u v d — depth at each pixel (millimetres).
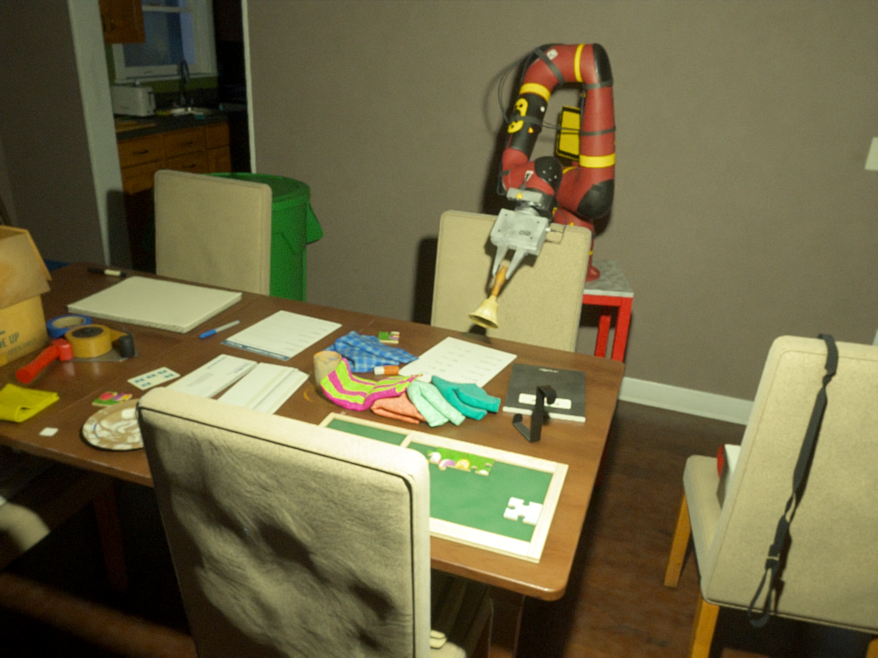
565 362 1956
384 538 985
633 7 2798
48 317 2059
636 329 3264
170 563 2239
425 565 1024
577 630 2073
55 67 3816
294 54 3338
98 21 3807
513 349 2017
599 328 2789
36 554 2247
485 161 3217
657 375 3309
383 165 3389
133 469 1408
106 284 2323
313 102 3393
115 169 4099
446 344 2023
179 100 5429
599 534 2472
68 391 1675
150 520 2421
